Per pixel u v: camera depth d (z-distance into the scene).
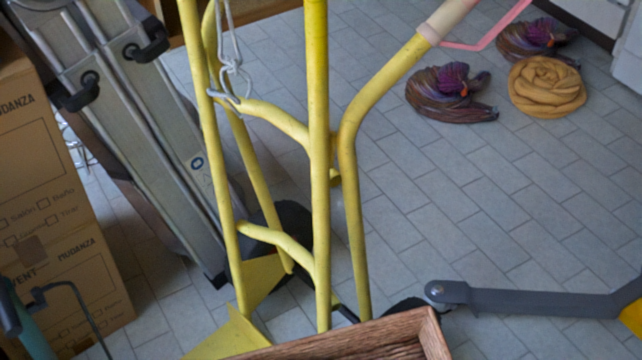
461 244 1.722
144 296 1.621
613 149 1.973
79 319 1.444
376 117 2.097
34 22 0.993
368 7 2.578
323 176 0.876
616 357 1.480
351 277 1.652
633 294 1.484
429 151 1.980
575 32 2.333
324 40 0.723
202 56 0.974
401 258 1.693
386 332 0.895
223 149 2.001
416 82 2.132
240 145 1.173
